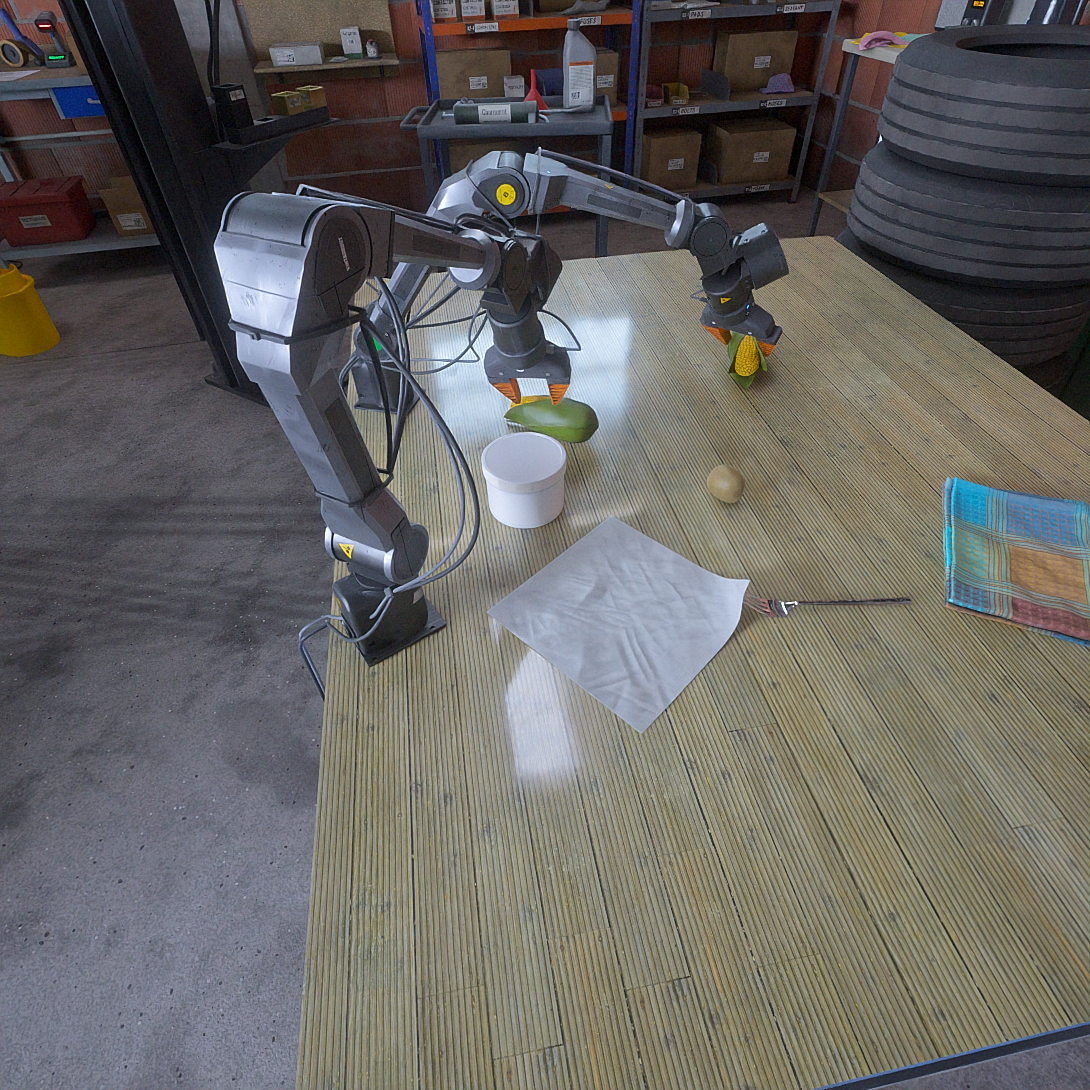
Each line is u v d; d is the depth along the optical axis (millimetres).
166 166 1926
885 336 1178
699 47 3684
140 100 1812
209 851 1274
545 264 729
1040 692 645
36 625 1701
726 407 1026
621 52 3621
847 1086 817
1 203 3023
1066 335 1590
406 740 626
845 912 509
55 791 1371
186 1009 1089
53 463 2216
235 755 1419
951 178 1442
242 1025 1071
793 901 516
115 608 1736
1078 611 701
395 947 501
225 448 2252
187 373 2636
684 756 607
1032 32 1563
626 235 3613
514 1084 440
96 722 1488
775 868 534
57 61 2909
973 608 707
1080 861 531
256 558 1858
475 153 3613
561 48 3550
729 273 900
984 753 601
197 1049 1050
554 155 851
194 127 1852
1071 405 1988
